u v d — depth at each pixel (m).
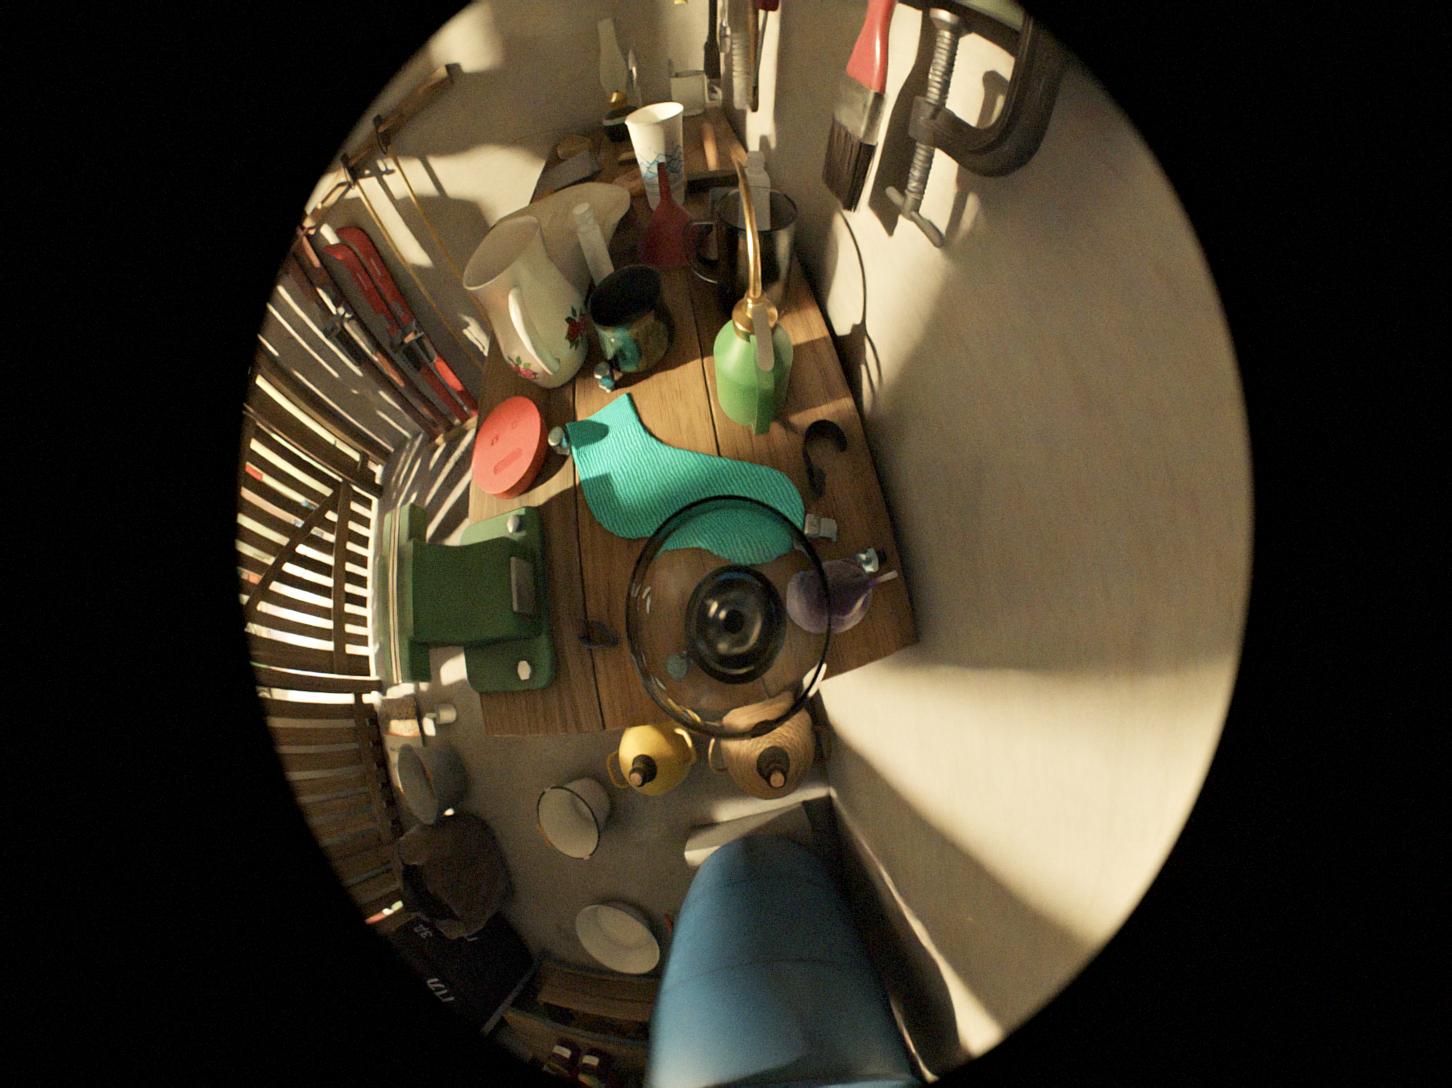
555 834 0.802
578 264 0.364
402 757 0.741
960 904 0.228
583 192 0.358
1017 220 0.118
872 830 0.572
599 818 0.833
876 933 0.559
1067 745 0.131
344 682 0.737
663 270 0.436
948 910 0.251
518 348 0.300
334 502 0.875
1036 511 0.164
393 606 0.196
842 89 0.147
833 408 0.380
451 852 0.634
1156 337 0.058
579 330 0.343
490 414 0.351
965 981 0.166
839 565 0.251
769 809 0.994
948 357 0.223
